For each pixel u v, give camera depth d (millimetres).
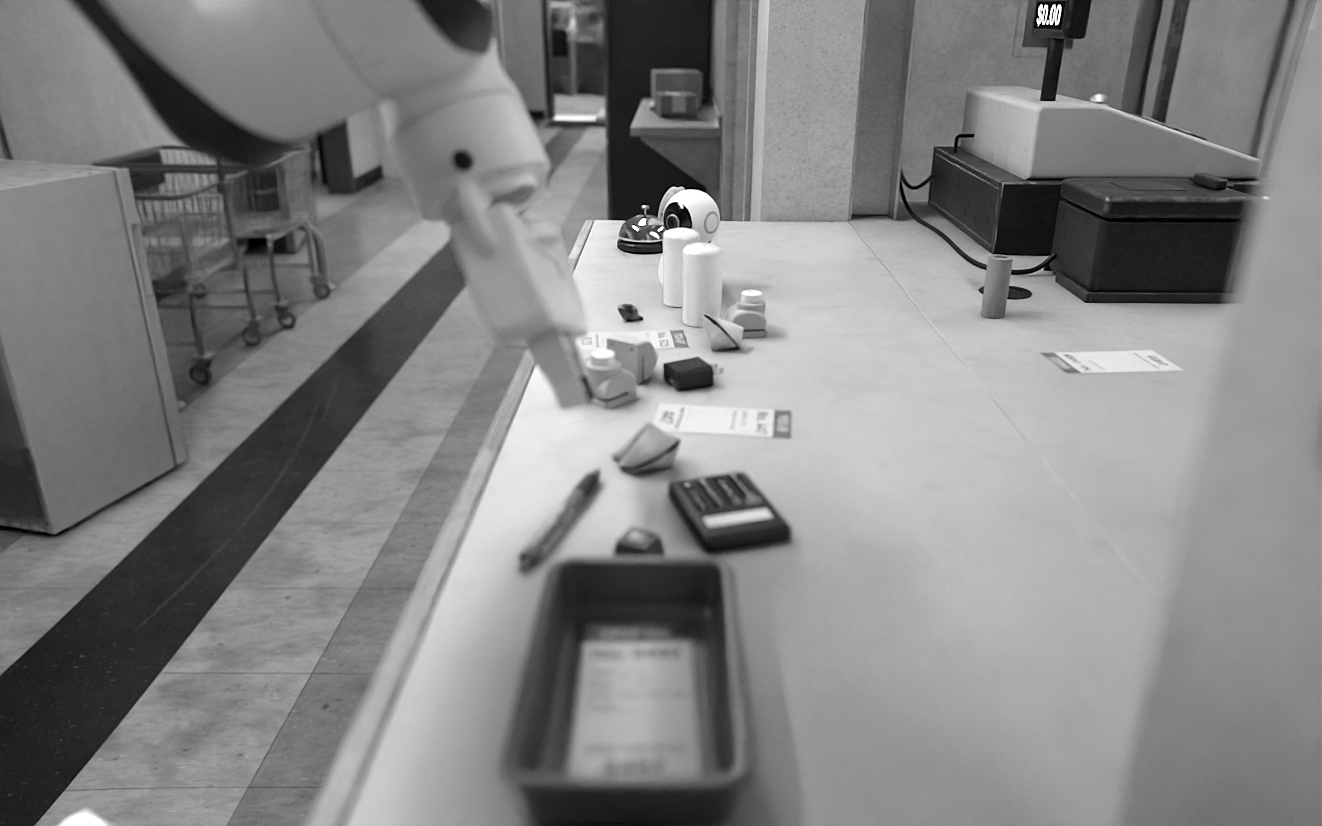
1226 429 247
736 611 509
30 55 3558
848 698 499
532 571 608
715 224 1185
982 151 1588
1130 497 709
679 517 674
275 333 3974
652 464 727
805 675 516
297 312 4250
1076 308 1159
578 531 655
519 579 600
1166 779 276
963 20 2637
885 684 510
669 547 636
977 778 449
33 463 2353
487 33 545
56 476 2410
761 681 511
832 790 441
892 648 538
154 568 2310
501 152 570
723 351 1007
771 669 520
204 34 477
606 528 659
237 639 2053
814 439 799
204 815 1610
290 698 1879
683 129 3136
